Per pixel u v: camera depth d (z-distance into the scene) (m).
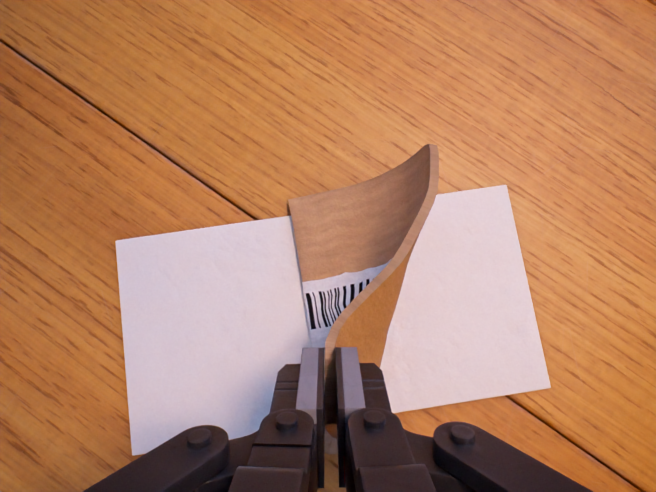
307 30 0.228
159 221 0.211
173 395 0.198
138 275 0.205
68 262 0.208
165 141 0.218
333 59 0.226
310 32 0.228
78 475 0.194
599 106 0.224
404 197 0.185
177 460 0.095
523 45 0.228
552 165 0.219
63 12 0.227
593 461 0.198
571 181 0.218
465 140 0.220
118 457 0.195
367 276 0.197
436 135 0.220
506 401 0.201
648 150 0.221
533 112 0.223
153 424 0.196
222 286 0.205
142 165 0.216
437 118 0.222
